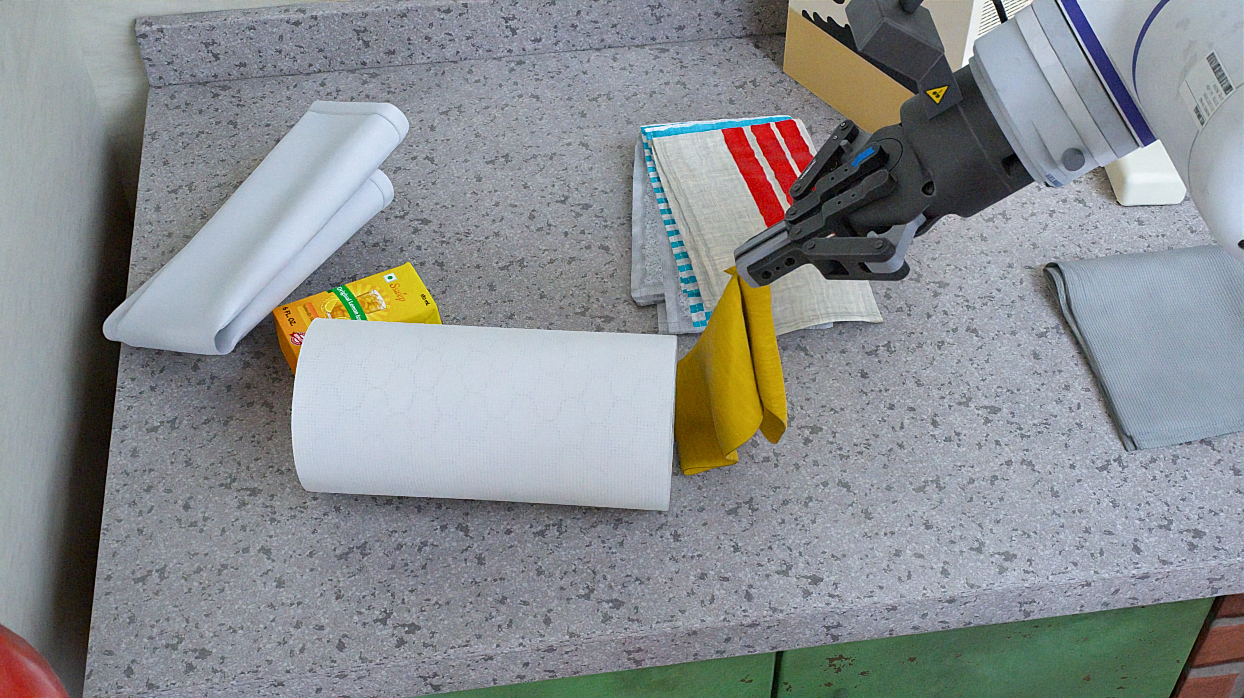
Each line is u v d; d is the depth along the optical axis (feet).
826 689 3.584
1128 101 2.655
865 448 3.456
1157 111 2.440
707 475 3.403
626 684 3.446
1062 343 3.678
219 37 4.275
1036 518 3.322
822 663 3.501
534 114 4.278
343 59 4.383
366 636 3.119
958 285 3.813
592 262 3.870
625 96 4.333
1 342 3.295
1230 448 3.456
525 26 4.391
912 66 2.687
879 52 2.663
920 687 3.638
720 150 4.023
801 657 3.470
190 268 3.601
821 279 3.713
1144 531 3.298
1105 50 2.635
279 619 3.146
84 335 4.014
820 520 3.318
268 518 3.322
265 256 3.488
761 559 3.248
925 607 3.202
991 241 3.923
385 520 3.319
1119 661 3.684
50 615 3.446
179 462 3.428
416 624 3.138
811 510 3.337
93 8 4.230
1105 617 3.534
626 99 4.324
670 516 3.326
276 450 3.452
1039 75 2.687
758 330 3.111
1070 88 2.667
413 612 3.158
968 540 3.282
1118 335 3.663
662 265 3.775
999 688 3.694
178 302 3.533
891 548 3.268
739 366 3.141
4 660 1.488
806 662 3.488
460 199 4.034
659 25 4.453
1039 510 3.337
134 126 4.522
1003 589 3.201
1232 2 2.364
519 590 3.195
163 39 4.254
